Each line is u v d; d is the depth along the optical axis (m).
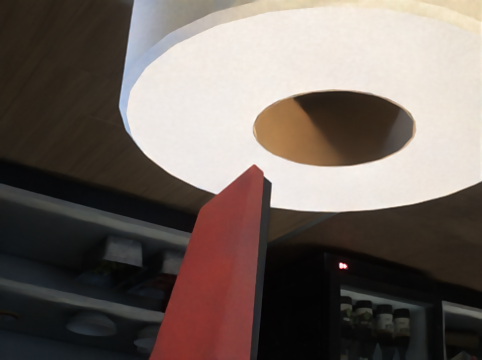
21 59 1.989
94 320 2.530
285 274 3.305
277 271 3.440
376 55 0.173
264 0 0.160
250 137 0.210
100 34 1.884
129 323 2.695
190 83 0.187
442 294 3.537
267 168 0.226
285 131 0.224
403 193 0.239
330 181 0.233
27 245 2.913
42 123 2.298
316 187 0.237
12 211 2.612
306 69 0.179
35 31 1.875
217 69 0.181
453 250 3.147
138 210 2.767
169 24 0.173
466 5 0.163
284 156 0.220
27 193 2.494
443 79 0.181
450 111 0.194
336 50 0.172
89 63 2.002
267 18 0.163
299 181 0.234
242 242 0.084
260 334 3.345
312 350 3.001
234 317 0.074
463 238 3.024
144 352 3.015
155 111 0.199
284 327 3.206
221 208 0.097
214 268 0.083
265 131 0.216
